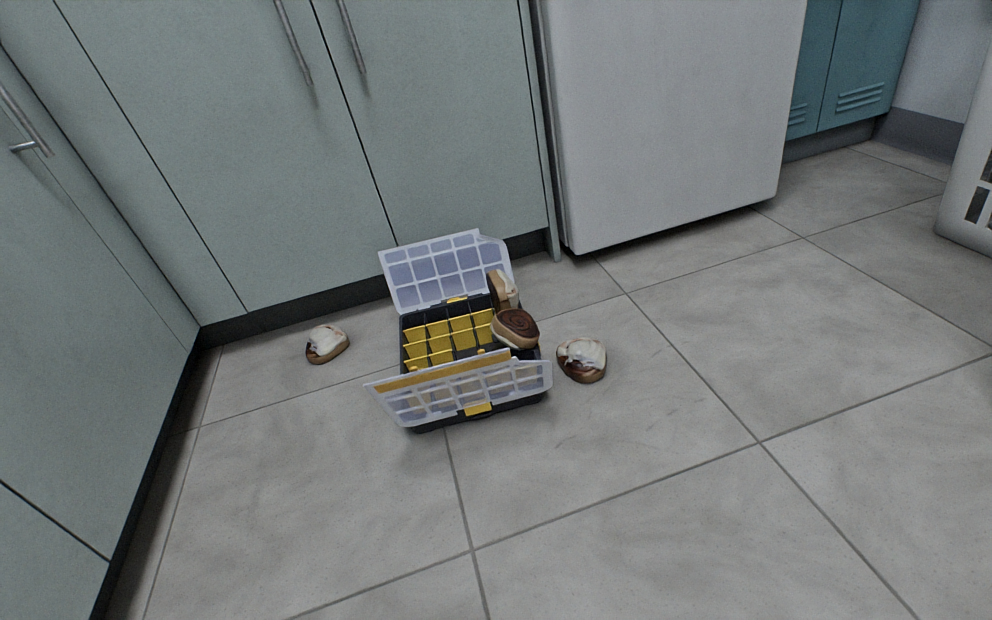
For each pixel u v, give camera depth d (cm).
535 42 100.6
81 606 59.5
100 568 63.9
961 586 57.9
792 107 136.8
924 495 66.8
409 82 94.7
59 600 57.0
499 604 64.1
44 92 80.3
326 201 102.4
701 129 110.5
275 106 90.6
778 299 102.7
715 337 96.8
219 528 79.7
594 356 91.8
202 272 103.0
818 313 97.6
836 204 128.5
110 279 84.1
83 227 81.5
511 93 101.2
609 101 101.0
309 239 105.7
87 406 70.3
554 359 98.8
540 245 131.2
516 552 69.2
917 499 66.5
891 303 96.7
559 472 78.2
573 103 99.0
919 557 60.9
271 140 93.4
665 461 76.9
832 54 131.7
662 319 103.4
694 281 111.9
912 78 139.3
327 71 89.9
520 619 62.3
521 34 95.8
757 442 77.2
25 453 58.6
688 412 83.6
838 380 84.0
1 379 58.6
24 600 53.1
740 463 74.7
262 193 98.0
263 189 97.7
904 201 124.7
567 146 103.7
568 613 62.0
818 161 149.3
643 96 102.5
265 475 86.8
